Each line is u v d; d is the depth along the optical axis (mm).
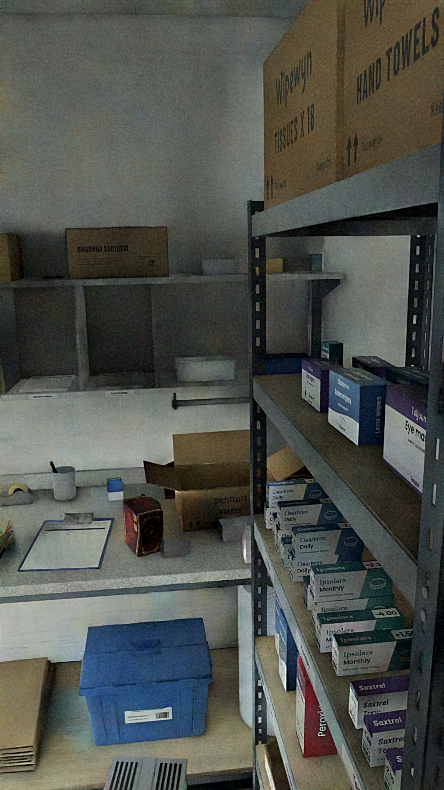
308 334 2203
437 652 472
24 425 2182
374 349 1726
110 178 2030
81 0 1801
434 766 483
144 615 2411
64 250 2064
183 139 2030
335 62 762
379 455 789
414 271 1330
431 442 469
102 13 1906
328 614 921
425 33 510
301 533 1085
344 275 1875
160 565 1642
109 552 1720
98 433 2222
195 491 1711
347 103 727
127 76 1964
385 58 601
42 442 2204
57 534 1829
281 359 1994
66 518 1918
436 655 474
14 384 1968
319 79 827
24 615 2349
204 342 2194
